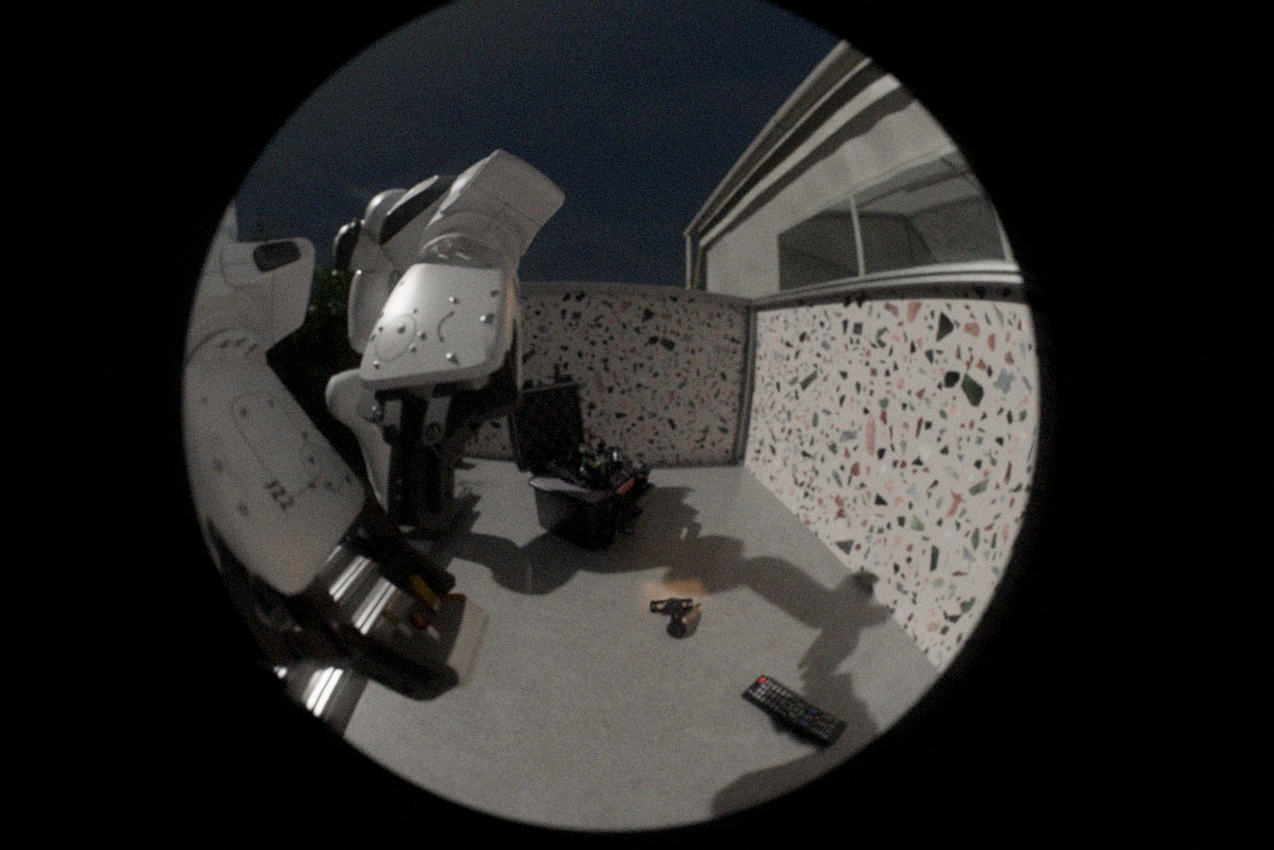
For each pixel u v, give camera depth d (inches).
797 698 7.16
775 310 34.61
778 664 10.71
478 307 5.54
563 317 40.04
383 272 18.08
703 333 41.27
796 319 29.98
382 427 4.87
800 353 29.66
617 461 29.37
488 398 5.40
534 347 40.73
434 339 5.15
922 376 12.45
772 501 32.09
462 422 5.07
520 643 13.61
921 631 6.10
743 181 41.91
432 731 5.13
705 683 10.65
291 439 2.71
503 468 40.23
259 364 2.41
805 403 28.79
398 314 5.38
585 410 42.95
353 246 13.82
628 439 44.15
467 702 8.12
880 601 12.16
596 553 23.98
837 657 9.26
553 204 6.48
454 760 3.72
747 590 18.36
